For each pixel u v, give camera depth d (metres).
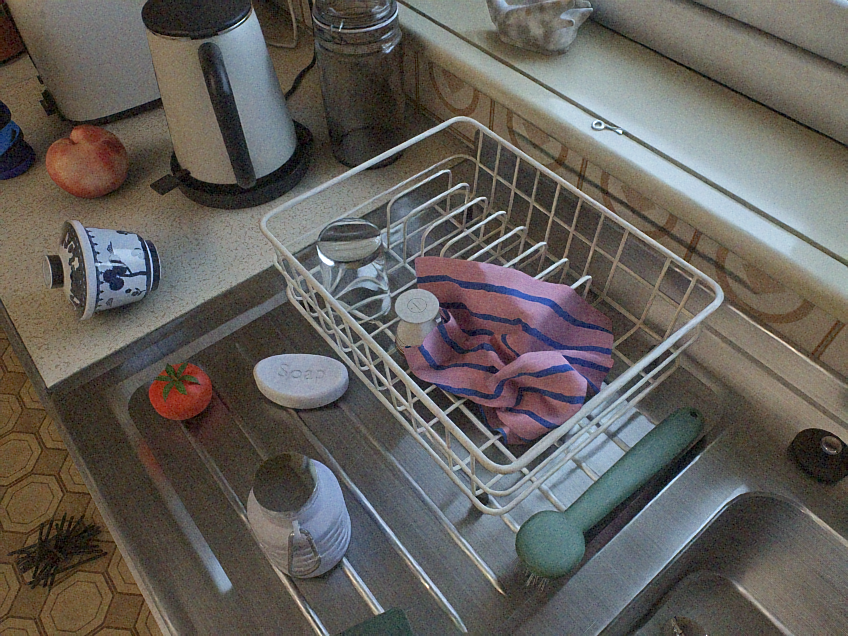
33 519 1.508
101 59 0.873
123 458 0.612
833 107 0.630
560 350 0.632
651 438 0.593
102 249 0.656
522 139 0.794
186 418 0.628
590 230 0.769
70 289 0.657
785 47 0.649
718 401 0.646
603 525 0.570
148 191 0.848
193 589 0.537
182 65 0.698
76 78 0.874
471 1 0.841
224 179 0.799
